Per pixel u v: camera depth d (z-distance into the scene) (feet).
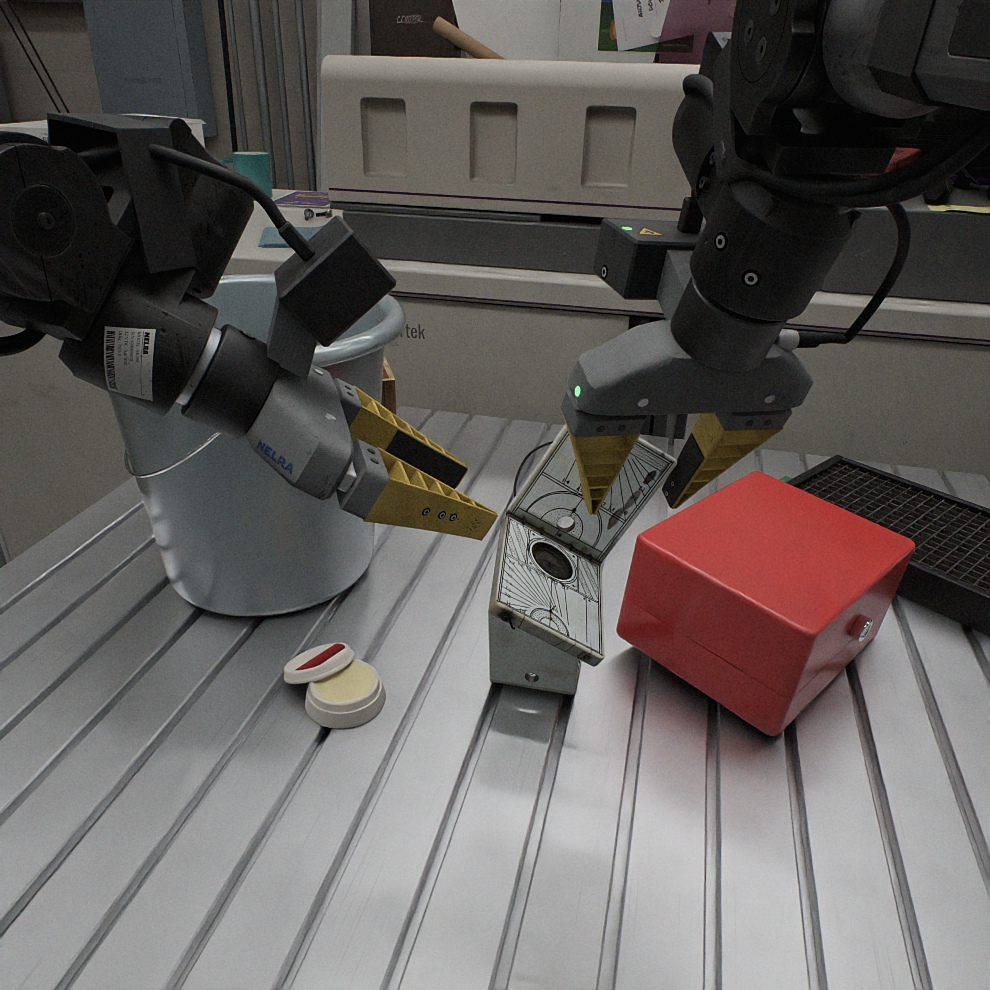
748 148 1.071
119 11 10.402
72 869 1.692
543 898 1.661
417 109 3.848
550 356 4.116
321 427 1.195
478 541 2.908
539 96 3.706
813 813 1.871
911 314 3.601
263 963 1.526
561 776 1.950
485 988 1.495
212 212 1.225
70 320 1.065
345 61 3.858
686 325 1.268
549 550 1.670
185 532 2.294
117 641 2.357
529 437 3.743
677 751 2.031
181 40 10.408
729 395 1.372
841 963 1.555
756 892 1.686
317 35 10.236
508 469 3.438
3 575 2.641
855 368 3.812
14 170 0.915
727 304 1.178
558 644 1.471
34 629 2.397
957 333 3.595
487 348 4.170
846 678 2.295
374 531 2.702
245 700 2.153
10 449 5.201
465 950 1.559
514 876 1.705
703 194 1.233
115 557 2.753
